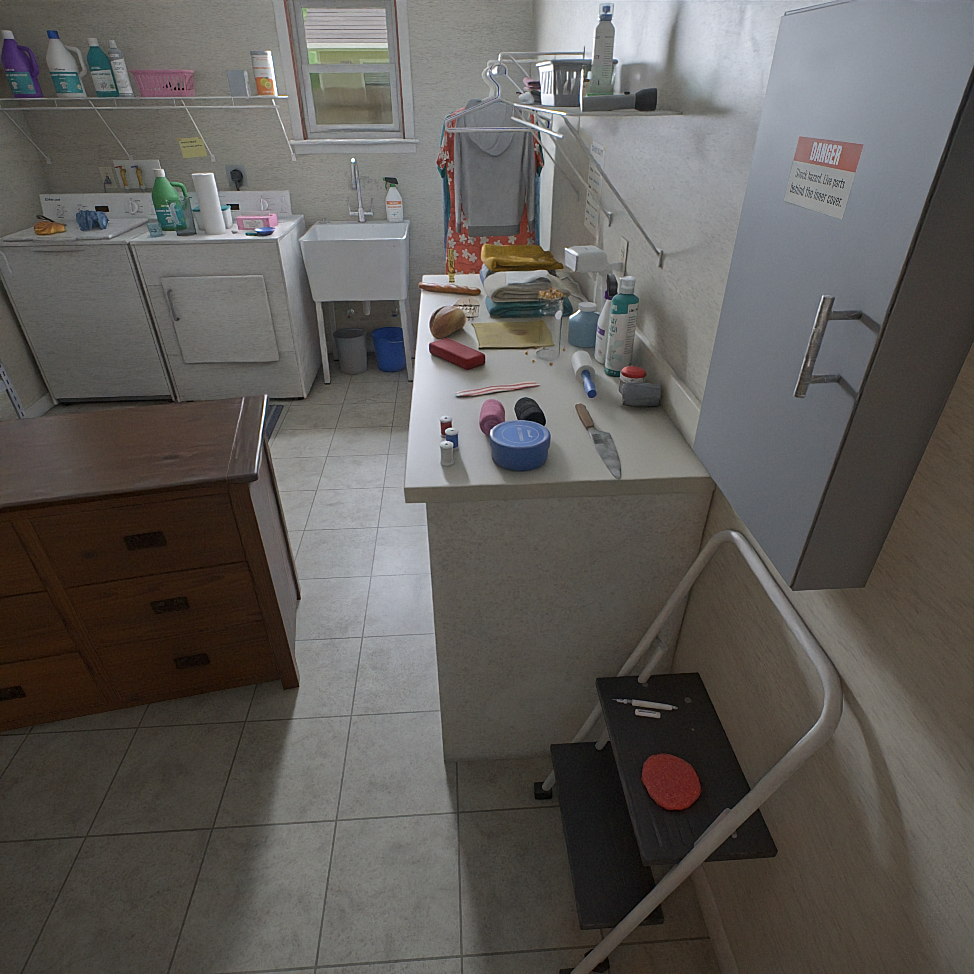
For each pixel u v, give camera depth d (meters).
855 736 0.813
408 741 1.715
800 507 0.746
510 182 2.700
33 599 1.503
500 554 1.278
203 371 3.455
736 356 0.897
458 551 1.267
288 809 1.555
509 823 1.521
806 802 0.936
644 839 1.043
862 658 0.793
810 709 0.916
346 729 1.748
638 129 1.611
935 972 0.688
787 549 0.779
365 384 3.801
